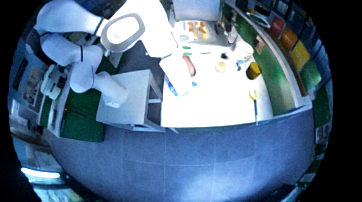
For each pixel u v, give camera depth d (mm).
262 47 362
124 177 1032
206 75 486
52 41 144
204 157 1028
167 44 226
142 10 163
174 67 222
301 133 666
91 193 818
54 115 566
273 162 745
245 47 430
